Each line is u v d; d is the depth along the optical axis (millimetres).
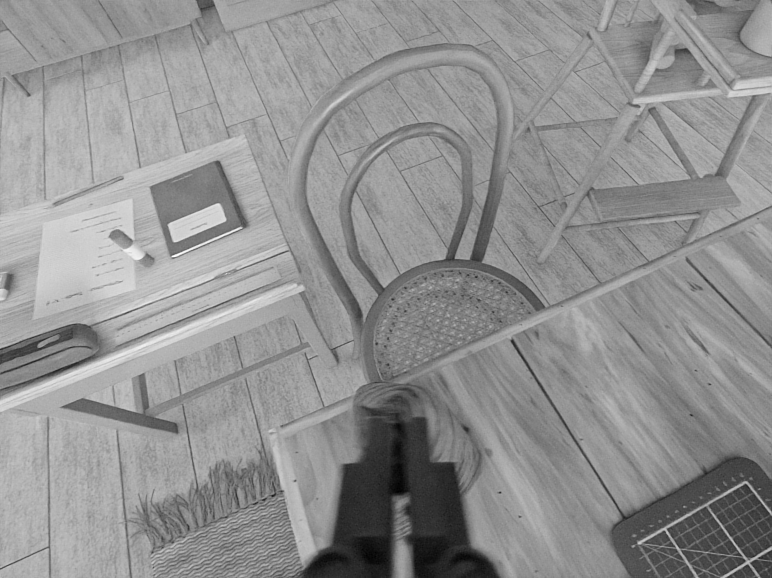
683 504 375
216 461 1128
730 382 428
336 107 491
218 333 772
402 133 578
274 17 2197
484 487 393
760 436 402
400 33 2073
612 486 388
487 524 378
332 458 414
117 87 1985
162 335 679
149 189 858
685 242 1363
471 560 74
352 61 1982
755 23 674
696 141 1605
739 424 408
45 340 632
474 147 1657
